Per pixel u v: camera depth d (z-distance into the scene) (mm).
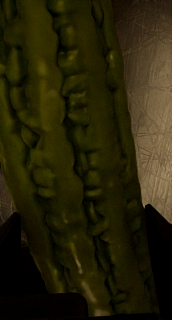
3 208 235
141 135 232
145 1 204
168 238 164
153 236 186
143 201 248
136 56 214
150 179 243
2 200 233
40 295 128
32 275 256
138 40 211
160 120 230
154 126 231
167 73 220
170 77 222
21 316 120
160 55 216
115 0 202
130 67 216
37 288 260
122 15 205
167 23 210
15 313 122
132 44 212
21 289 259
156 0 205
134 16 206
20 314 121
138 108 225
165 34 212
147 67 218
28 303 127
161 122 231
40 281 259
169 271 159
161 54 216
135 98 223
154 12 207
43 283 260
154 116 229
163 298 174
